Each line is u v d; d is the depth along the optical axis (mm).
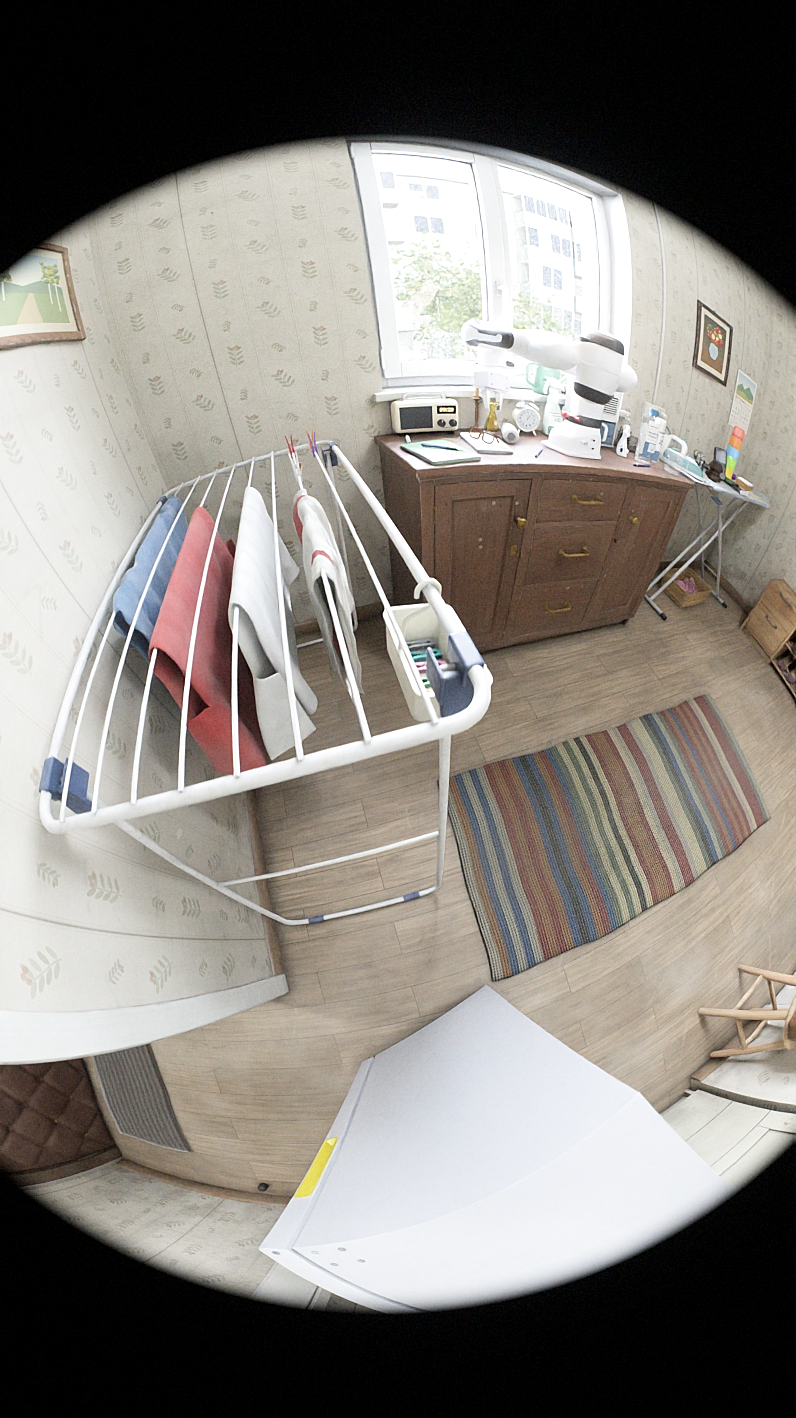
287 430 902
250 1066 746
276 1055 773
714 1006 609
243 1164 491
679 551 1699
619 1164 87
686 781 1092
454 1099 333
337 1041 801
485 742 1294
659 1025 650
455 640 350
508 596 1210
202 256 261
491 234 310
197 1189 337
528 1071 306
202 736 518
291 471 1035
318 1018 846
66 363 270
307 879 1092
